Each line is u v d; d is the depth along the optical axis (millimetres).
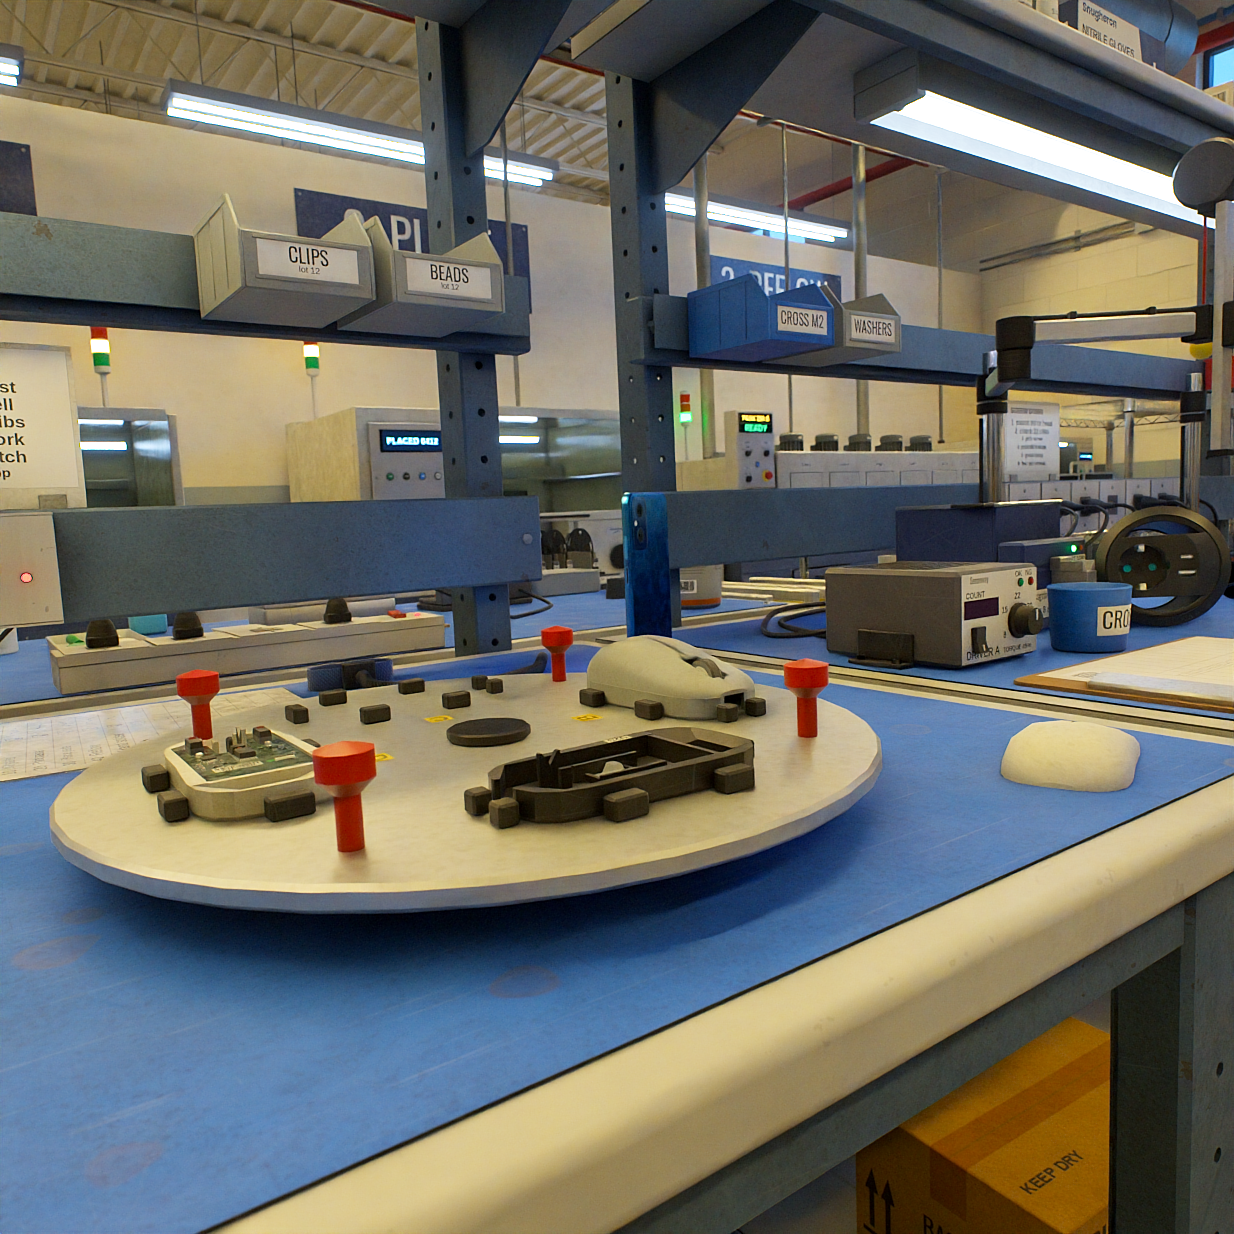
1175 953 500
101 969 321
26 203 3631
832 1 892
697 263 5392
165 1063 262
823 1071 275
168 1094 248
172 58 7083
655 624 841
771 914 341
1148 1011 515
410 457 3599
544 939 329
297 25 6772
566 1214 224
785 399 6066
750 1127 259
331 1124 232
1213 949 510
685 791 381
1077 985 433
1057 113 1228
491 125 955
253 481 4191
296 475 4100
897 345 1152
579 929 336
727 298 1073
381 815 373
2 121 3582
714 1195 306
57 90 7431
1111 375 1712
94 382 3810
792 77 1139
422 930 341
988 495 1352
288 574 894
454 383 1032
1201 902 497
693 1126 246
